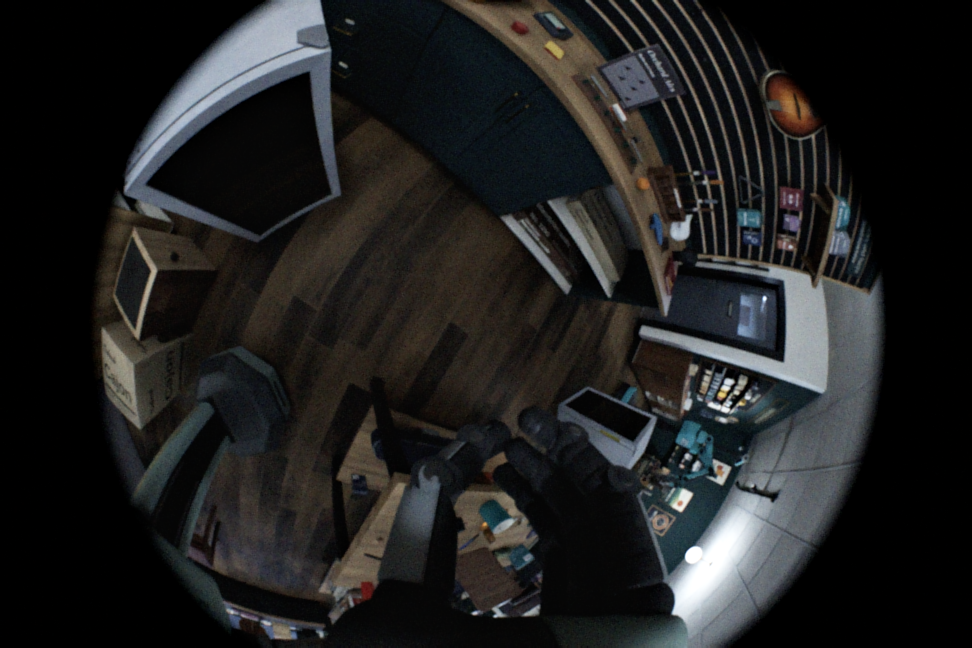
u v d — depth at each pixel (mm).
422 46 302
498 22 197
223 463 566
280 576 657
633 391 2625
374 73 429
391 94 548
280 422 677
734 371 1580
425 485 67
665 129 494
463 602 1901
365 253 952
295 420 877
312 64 108
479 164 833
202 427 321
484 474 1408
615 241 1078
